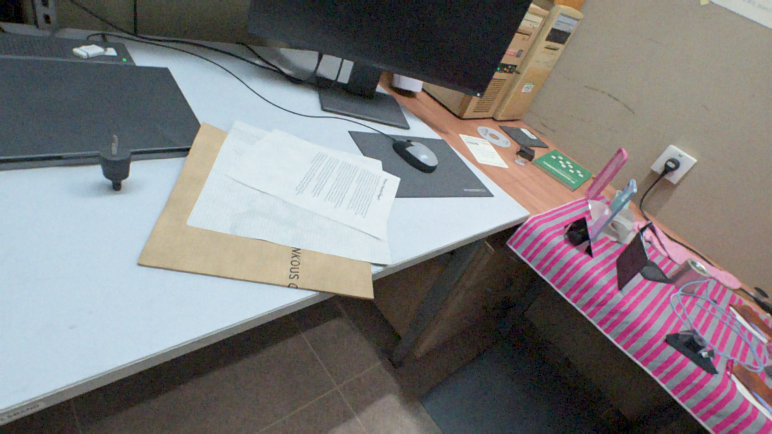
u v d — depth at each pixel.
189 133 0.687
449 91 1.327
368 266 0.634
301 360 1.273
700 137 1.173
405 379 1.355
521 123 1.527
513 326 1.735
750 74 1.069
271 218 0.633
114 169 0.536
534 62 1.318
